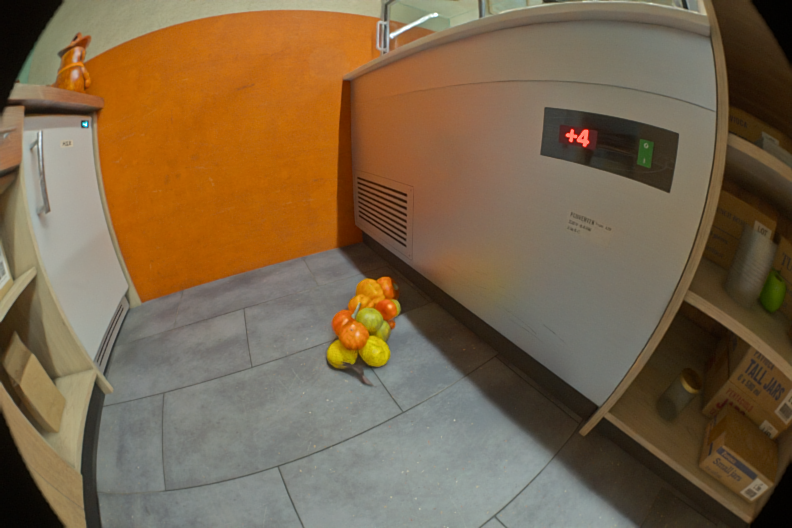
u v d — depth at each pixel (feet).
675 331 1.731
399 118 2.421
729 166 0.703
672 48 0.456
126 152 1.760
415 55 1.934
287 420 1.576
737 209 0.780
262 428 1.476
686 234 0.737
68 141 0.791
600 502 0.885
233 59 2.129
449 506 1.093
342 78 3.040
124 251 2.154
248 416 1.539
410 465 1.355
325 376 1.984
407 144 2.433
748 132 0.527
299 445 1.414
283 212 3.431
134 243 2.234
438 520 1.014
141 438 1.017
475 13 3.471
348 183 3.813
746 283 0.763
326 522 0.963
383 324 2.314
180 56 1.677
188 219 2.655
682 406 1.017
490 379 1.978
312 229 3.791
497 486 1.181
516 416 1.643
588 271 1.272
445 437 1.537
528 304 1.711
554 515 0.916
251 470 1.168
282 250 3.643
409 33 3.157
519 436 1.490
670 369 1.356
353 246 4.212
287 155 3.133
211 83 2.121
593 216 1.174
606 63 0.799
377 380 1.982
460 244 2.180
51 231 0.710
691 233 0.712
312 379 1.943
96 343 1.239
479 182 1.824
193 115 2.173
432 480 1.258
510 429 1.551
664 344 1.618
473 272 2.128
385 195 3.064
